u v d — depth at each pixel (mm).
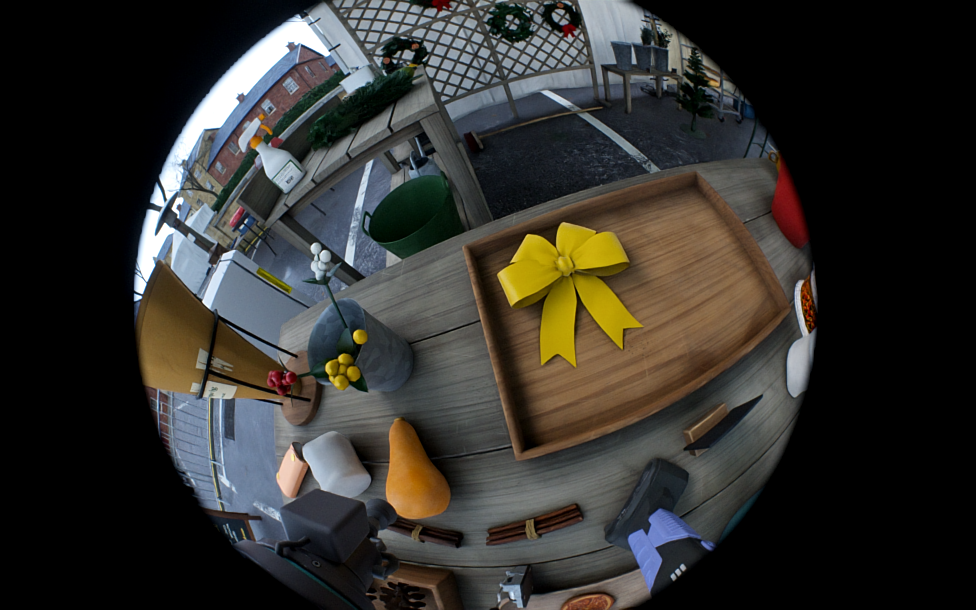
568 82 1616
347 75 1220
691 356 193
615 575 114
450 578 162
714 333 189
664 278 237
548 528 164
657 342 215
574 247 269
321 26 698
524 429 229
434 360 302
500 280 284
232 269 661
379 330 251
